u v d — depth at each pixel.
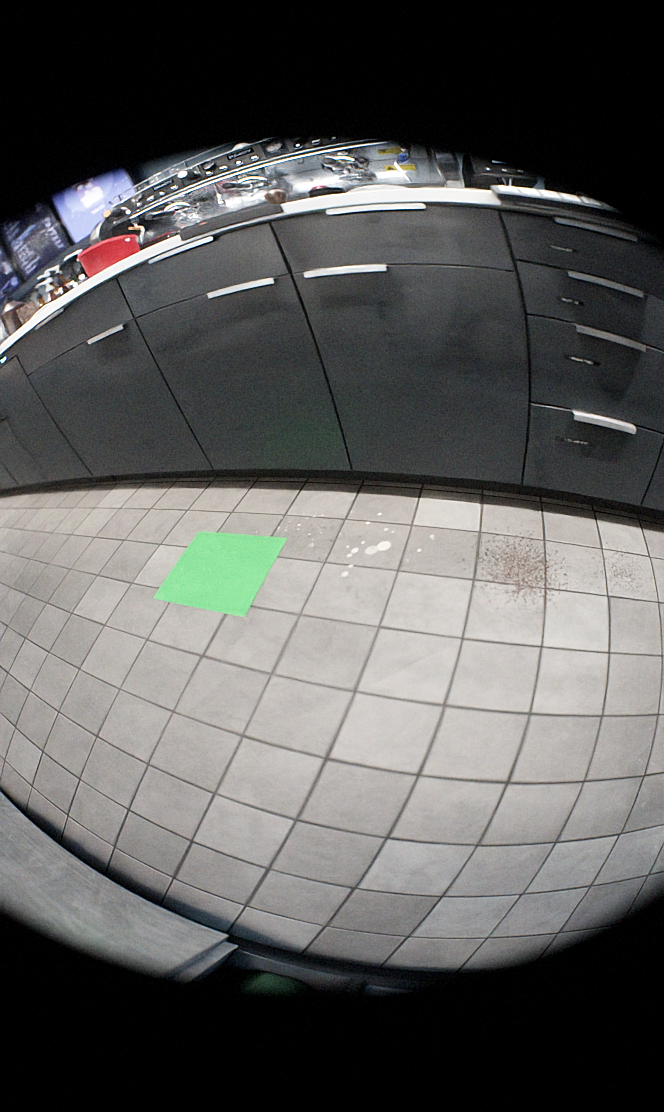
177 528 1.061
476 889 0.298
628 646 0.564
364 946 0.213
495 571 0.762
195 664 0.752
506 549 0.793
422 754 0.546
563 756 0.465
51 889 0.158
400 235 0.303
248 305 0.534
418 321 0.498
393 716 0.606
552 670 0.588
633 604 0.620
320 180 0.273
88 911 0.144
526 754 0.493
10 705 0.734
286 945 0.227
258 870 0.410
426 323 0.498
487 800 0.451
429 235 0.287
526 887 0.263
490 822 0.416
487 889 0.290
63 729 0.671
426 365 0.590
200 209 0.393
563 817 0.370
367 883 0.363
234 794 0.542
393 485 1.005
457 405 0.655
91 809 0.514
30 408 0.935
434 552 0.828
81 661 0.804
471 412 0.658
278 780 0.555
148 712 0.686
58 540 1.192
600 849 0.269
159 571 0.956
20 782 0.552
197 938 0.171
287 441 0.883
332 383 0.693
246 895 0.356
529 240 0.217
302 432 0.845
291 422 0.824
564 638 0.623
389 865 0.390
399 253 0.350
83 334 0.621
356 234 0.320
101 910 0.164
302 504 1.018
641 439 0.517
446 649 0.672
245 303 0.529
